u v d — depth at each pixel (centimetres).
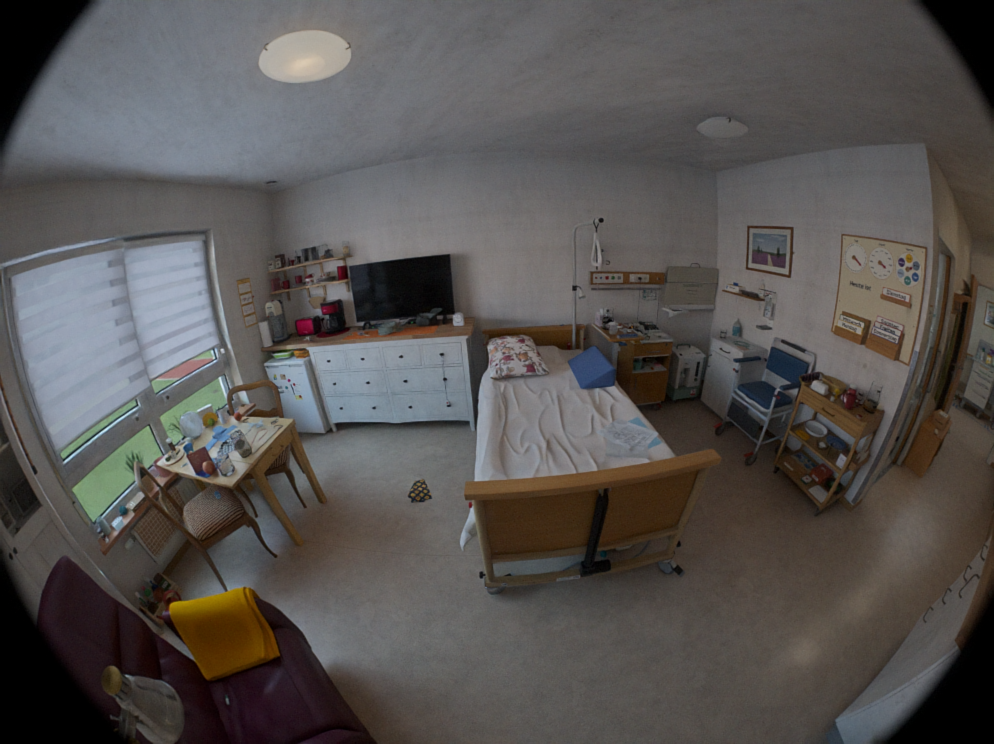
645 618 105.8
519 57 100.8
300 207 256.9
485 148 242.9
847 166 98.4
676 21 58.2
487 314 306.5
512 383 225.3
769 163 178.4
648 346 268.7
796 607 75.6
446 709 68.6
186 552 109.5
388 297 281.2
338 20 54.7
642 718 55.6
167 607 58.8
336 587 125.5
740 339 259.0
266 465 136.8
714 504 168.3
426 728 58.1
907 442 109.6
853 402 112.0
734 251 260.7
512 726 61.4
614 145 228.0
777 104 89.9
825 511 123.8
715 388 268.1
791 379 186.4
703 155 214.8
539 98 146.1
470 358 299.5
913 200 52.1
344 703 52.9
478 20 71.6
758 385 211.8
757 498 160.9
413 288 279.7
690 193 268.1
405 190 261.4
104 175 48.7
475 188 264.7
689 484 110.8
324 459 241.2
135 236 95.1
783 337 205.5
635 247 288.2
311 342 253.9
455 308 303.1
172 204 121.1
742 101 102.8
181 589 80.2
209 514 105.5
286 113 109.0
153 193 99.4
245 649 47.8
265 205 240.8
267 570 123.6
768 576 102.6
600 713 62.9
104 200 57.4
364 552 153.3
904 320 79.2
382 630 105.2
